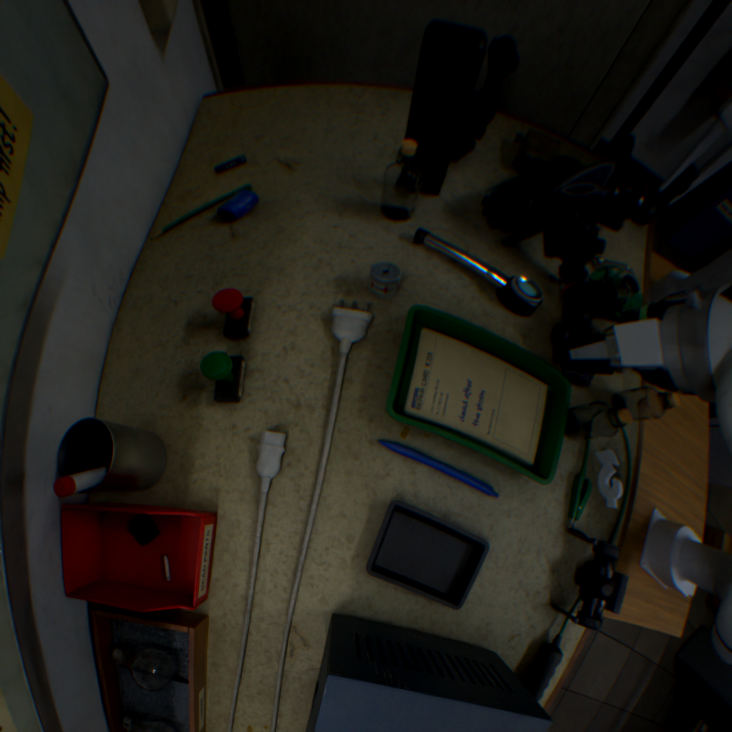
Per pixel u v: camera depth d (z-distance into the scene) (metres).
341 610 0.361
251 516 0.321
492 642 0.348
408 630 0.348
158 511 0.269
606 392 0.150
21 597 0.281
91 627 0.430
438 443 0.252
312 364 0.229
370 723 0.250
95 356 0.221
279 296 0.184
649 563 0.335
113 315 0.195
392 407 0.221
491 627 0.339
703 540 0.605
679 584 0.280
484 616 0.334
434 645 0.321
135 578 0.371
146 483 0.295
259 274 0.166
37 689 0.339
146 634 0.395
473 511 0.280
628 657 1.080
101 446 0.261
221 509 0.321
